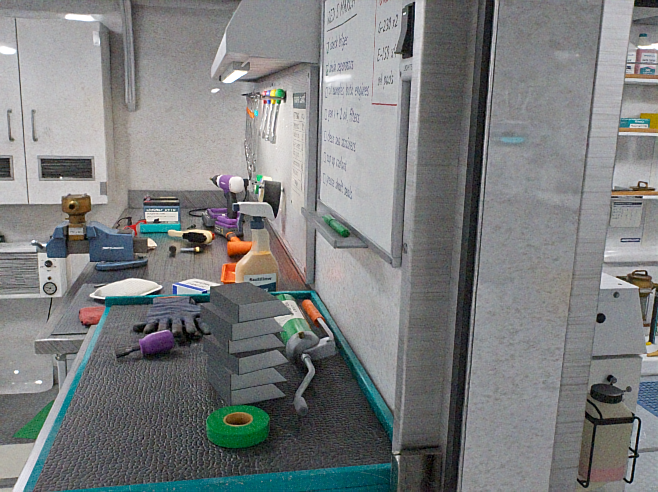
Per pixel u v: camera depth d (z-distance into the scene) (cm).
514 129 59.8
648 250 381.5
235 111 318.5
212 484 71.7
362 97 101.7
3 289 298.9
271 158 220.1
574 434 68.5
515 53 58.3
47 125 276.2
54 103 274.9
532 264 63.2
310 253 149.5
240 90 316.8
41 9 291.9
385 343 94.0
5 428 282.1
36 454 86.5
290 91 184.1
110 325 125.9
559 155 61.3
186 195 320.6
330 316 130.1
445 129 64.9
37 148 277.3
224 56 149.9
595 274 64.8
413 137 65.1
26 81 270.9
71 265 318.5
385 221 90.1
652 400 328.0
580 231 63.4
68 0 292.6
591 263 64.5
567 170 61.8
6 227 308.8
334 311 129.6
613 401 147.6
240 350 93.6
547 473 68.8
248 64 167.3
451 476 67.0
